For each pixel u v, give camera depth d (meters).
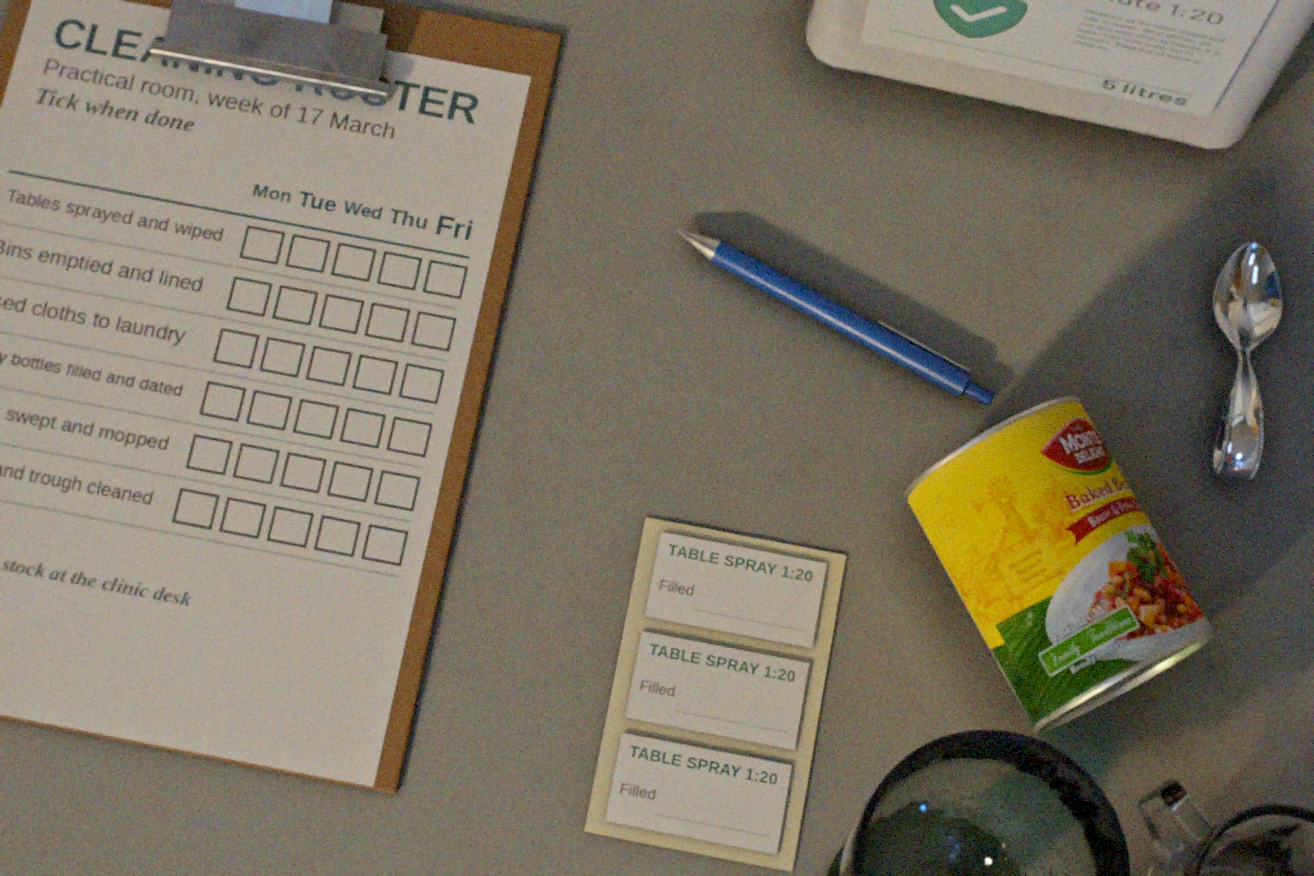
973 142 0.994
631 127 0.992
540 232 0.977
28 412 0.947
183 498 0.938
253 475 0.942
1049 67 0.937
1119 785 0.919
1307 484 0.955
